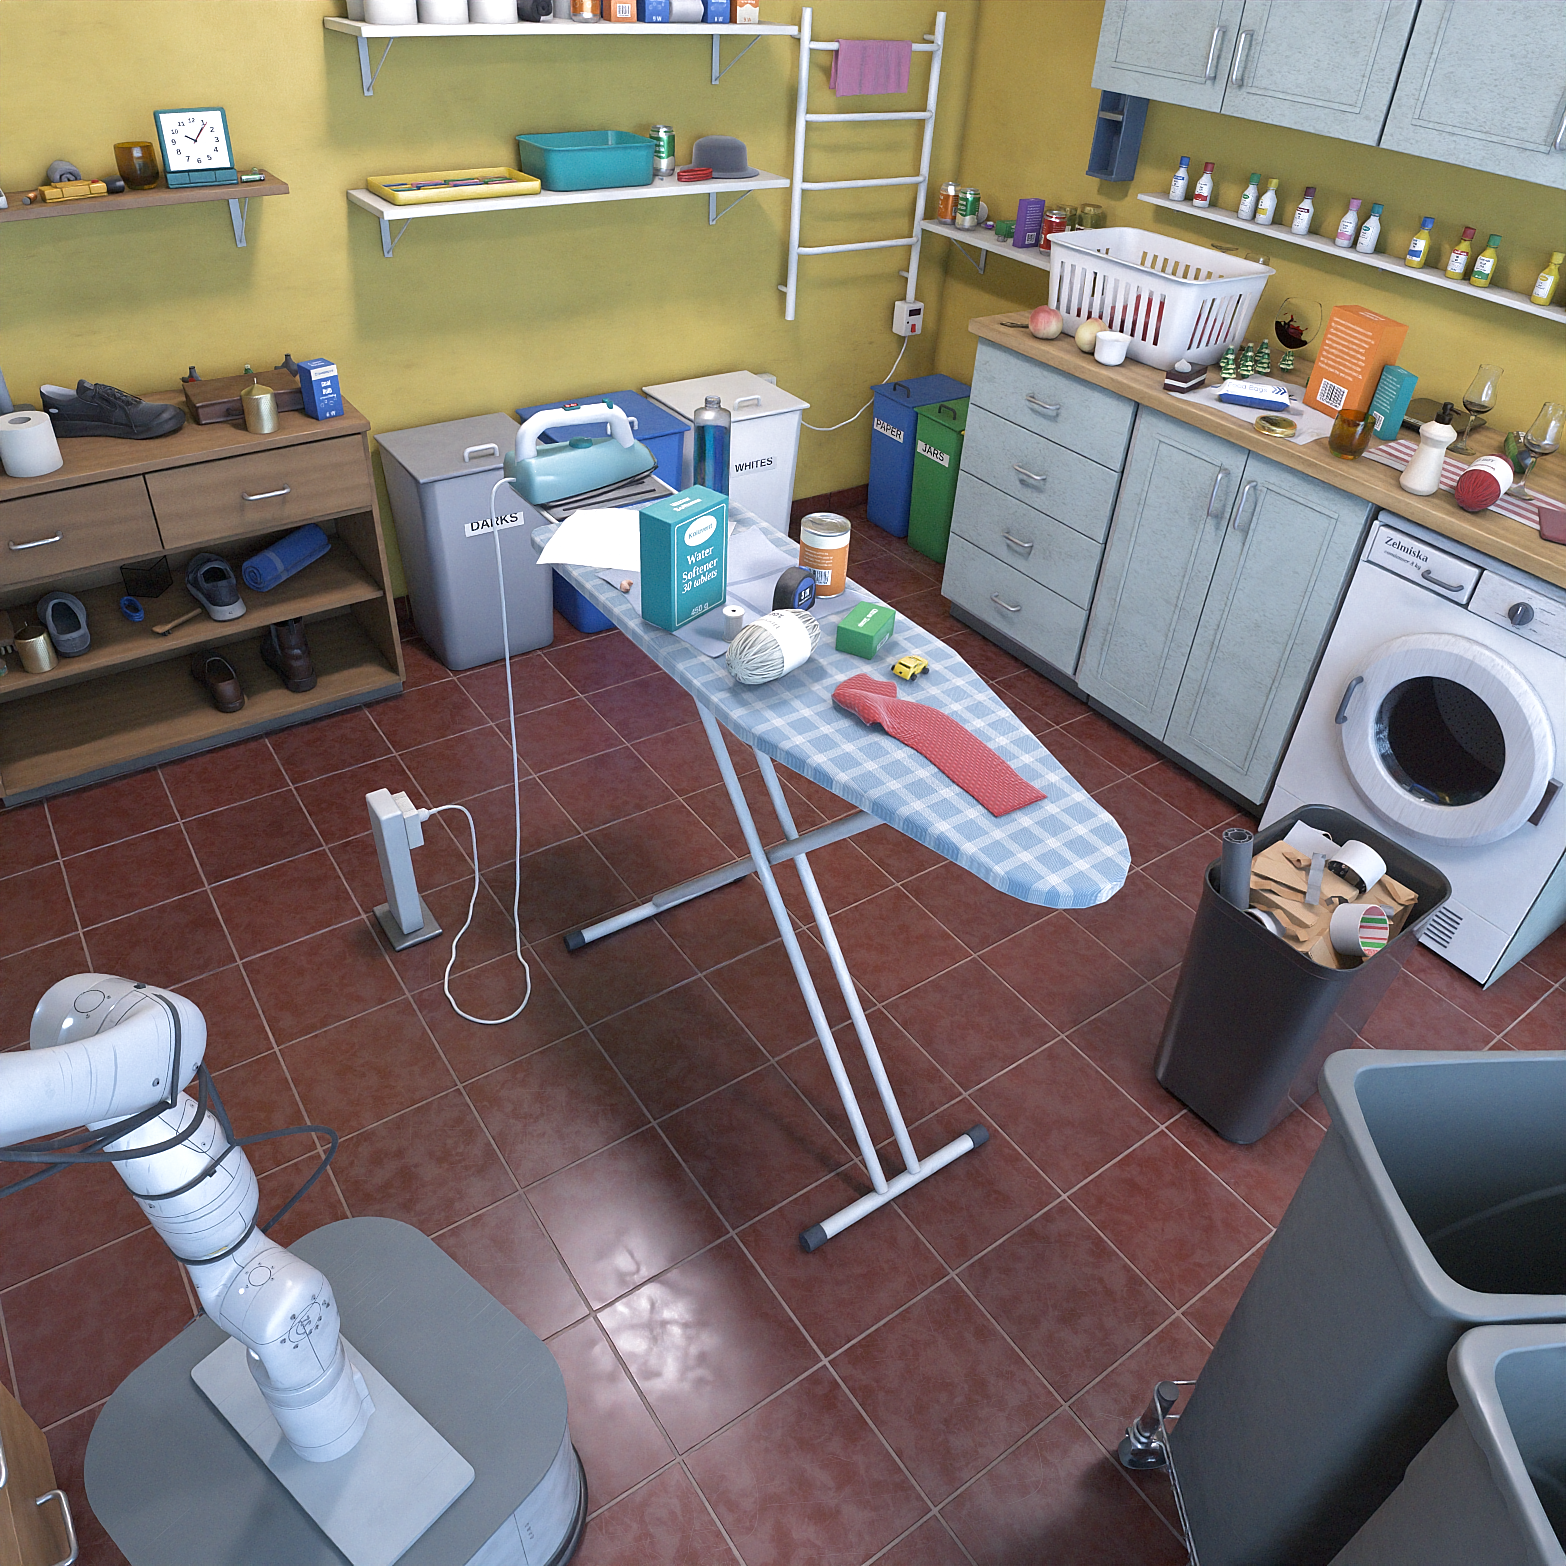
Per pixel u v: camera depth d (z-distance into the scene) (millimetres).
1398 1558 949
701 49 2951
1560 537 2051
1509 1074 1114
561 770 2810
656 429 3089
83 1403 1570
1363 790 2441
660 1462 1570
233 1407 1301
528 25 2446
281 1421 1205
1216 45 2479
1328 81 2309
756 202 3284
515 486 1981
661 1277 1791
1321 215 2729
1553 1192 1234
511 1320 1421
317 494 2563
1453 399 2615
